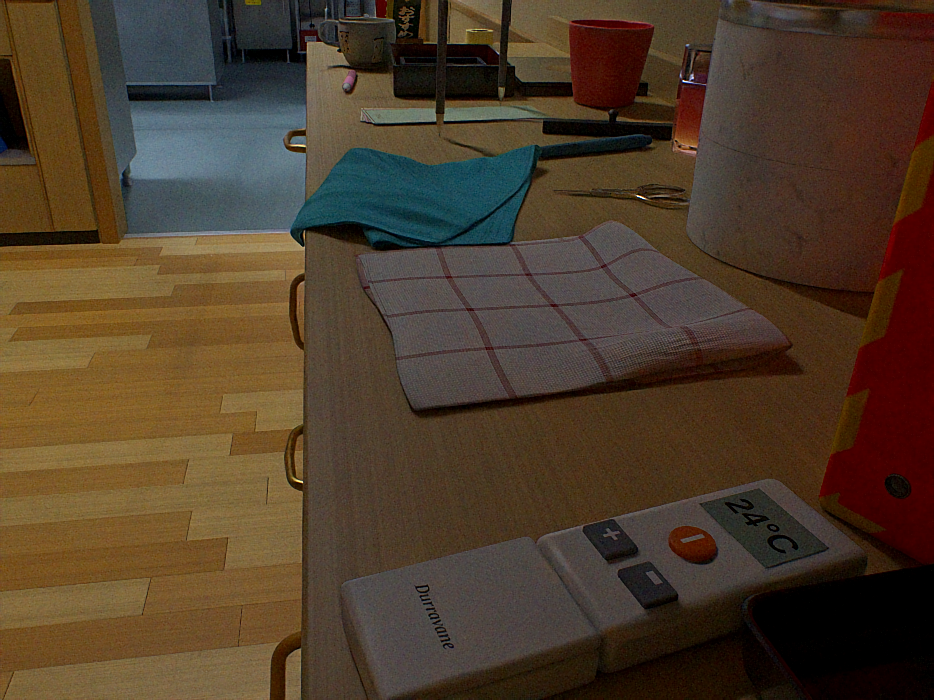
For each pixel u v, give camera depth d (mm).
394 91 1060
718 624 246
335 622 256
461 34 2607
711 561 257
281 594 1475
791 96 478
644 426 362
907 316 266
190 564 1539
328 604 262
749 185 514
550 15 1682
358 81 1167
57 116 2836
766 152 499
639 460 338
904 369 271
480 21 2271
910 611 253
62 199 2965
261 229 3252
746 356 410
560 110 1008
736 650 249
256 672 1319
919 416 272
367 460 334
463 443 347
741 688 237
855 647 246
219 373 2198
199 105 5464
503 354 410
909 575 247
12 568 1518
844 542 266
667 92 1080
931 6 569
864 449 291
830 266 502
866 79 453
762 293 501
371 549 286
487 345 419
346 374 398
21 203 2948
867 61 450
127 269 2844
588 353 407
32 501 1695
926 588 251
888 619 251
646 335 414
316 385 388
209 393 2103
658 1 1154
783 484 295
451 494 315
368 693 225
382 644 224
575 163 776
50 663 1326
